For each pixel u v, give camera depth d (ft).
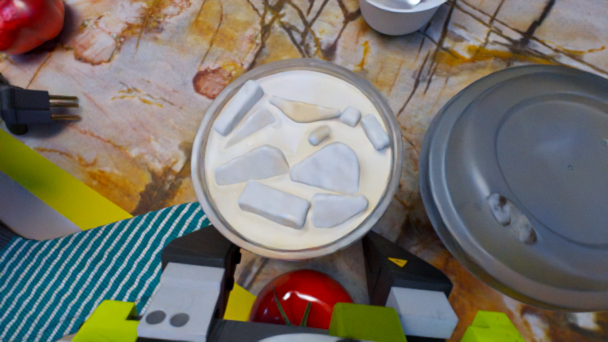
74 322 0.803
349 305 0.355
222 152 0.474
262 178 0.452
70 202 0.915
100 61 1.051
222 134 0.472
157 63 1.022
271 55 0.981
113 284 0.810
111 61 1.046
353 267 0.775
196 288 0.385
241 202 0.426
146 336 0.331
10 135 1.009
